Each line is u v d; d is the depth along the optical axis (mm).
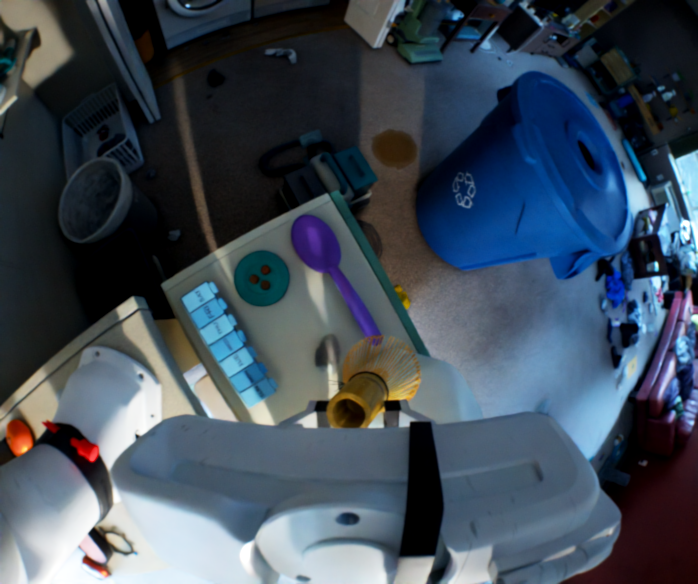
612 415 1821
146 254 857
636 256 1893
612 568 846
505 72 1785
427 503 61
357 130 1412
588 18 1309
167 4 823
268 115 1314
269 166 1299
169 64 1198
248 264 454
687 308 1877
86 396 234
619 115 2208
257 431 121
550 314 1623
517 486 75
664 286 2212
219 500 64
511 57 1855
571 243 714
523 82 625
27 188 552
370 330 465
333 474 93
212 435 114
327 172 1076
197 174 1219
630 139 2339
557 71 2072
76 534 114
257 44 1324
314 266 453
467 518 64
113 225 783
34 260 550
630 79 1712
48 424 174
